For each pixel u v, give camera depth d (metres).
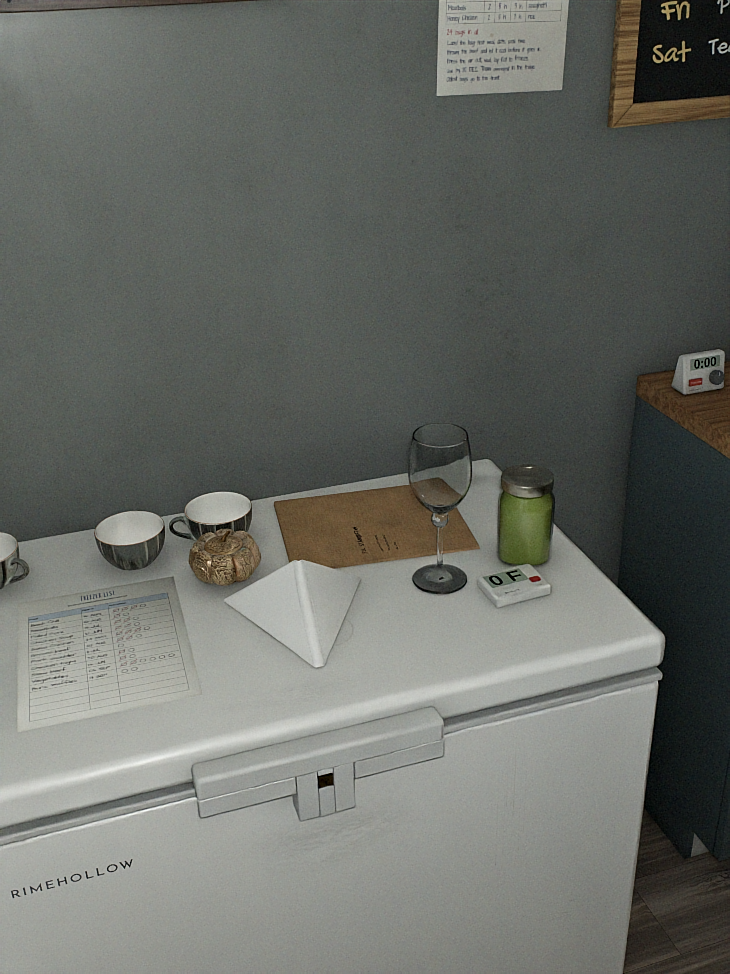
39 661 1.347
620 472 2.076
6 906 1.215
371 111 1.614
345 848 1.348
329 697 1.268
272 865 1.320
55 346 1.617
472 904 1.475
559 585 1.468
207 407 1.740
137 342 1.655
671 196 1.843
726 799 1.928
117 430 1.708
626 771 1.456
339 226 1.677
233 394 1.745
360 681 1.293
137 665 1.334
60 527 1.750
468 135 1.679
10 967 1.257
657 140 1.788
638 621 1.388
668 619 2.012
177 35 1.482
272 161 1.599
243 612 1.420
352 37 1.558
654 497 1.985
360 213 1.679
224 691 1.284
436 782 1.348
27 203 1.515
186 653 1.354
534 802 1.424
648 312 1.933
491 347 1.861
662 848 2.139
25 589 1.498
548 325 1.878
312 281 1.703
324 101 1.585
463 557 1.540
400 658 1.332
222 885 1.308
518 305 1.841
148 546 1.504
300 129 1.592
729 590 1.804
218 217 1.610
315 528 1.618
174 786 1.234
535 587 1.434
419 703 1.275
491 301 1.821
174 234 1.600
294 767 1.213
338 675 1.305
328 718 1.243
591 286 1.871
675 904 2.017
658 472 1.956
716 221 1.895
